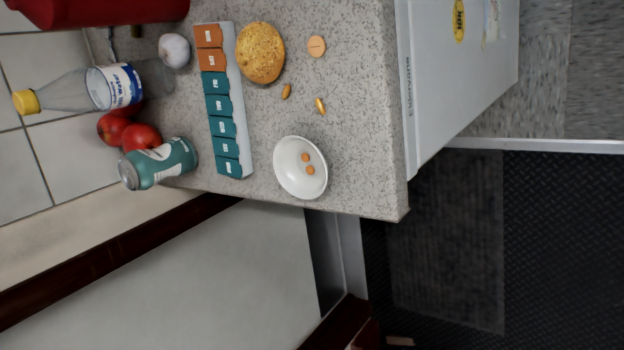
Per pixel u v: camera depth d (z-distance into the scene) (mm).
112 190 821
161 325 1065
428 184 1436
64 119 729
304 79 488
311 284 1627
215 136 580
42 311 828
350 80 451
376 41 417
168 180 753
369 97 444
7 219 670
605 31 1004
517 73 1102
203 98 611
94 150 777
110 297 944
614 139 1071
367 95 445
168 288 1073
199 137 651
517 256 1341
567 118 1118
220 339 1243
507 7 933
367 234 1693
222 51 513
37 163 701
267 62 475
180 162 633
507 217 1315
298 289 1556
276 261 1434
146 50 654
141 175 587
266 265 1391
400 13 466
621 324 1222
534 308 1369
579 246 1215
